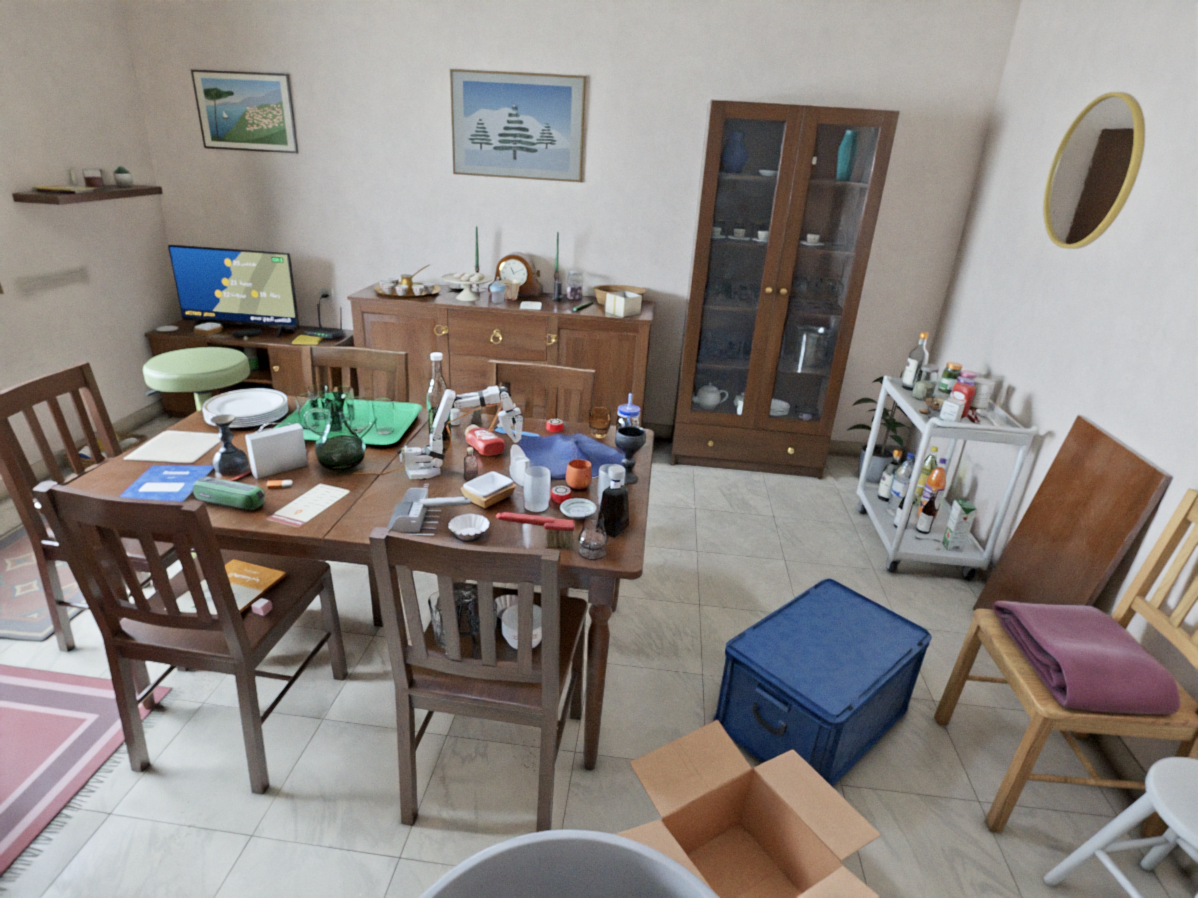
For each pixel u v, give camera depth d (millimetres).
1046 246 2795
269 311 3961
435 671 1713
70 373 2239
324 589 2109
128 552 2097
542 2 3393
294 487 1912
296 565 2087
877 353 3937
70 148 3374
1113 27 2468
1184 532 1881
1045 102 2897
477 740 2083
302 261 4073
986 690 2398
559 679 1713
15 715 2051
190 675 2251
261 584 1973
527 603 1454
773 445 3795
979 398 2936
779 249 3366
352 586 2741
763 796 1761
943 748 2151
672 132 3575
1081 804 1984
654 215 3756
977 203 3470
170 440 2131
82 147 3443
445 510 1844
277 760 1974
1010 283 3064
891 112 3070
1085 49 2634
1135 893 1547
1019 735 2215
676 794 1689
